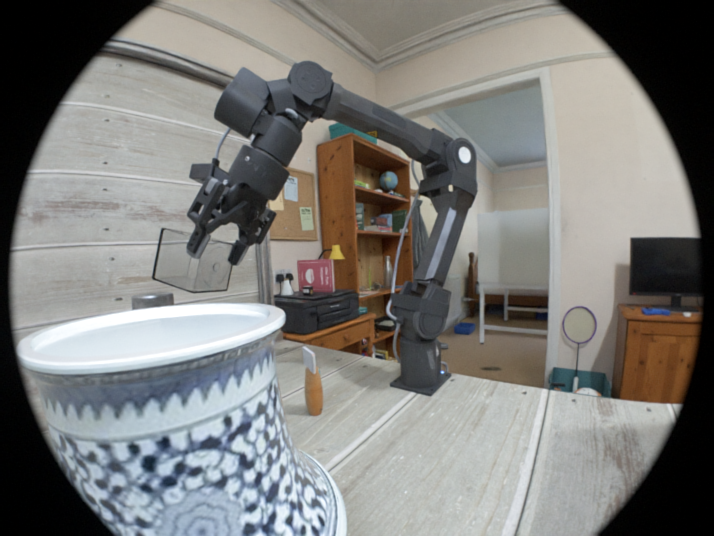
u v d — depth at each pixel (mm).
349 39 2161
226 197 382
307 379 438
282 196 1800
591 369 1853
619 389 1471
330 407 468
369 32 2124
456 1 1776
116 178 572
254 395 154
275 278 1778
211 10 1357
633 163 1589
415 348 503
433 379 515
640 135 1534
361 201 2373
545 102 1835
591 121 1698
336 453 353
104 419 108
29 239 447
